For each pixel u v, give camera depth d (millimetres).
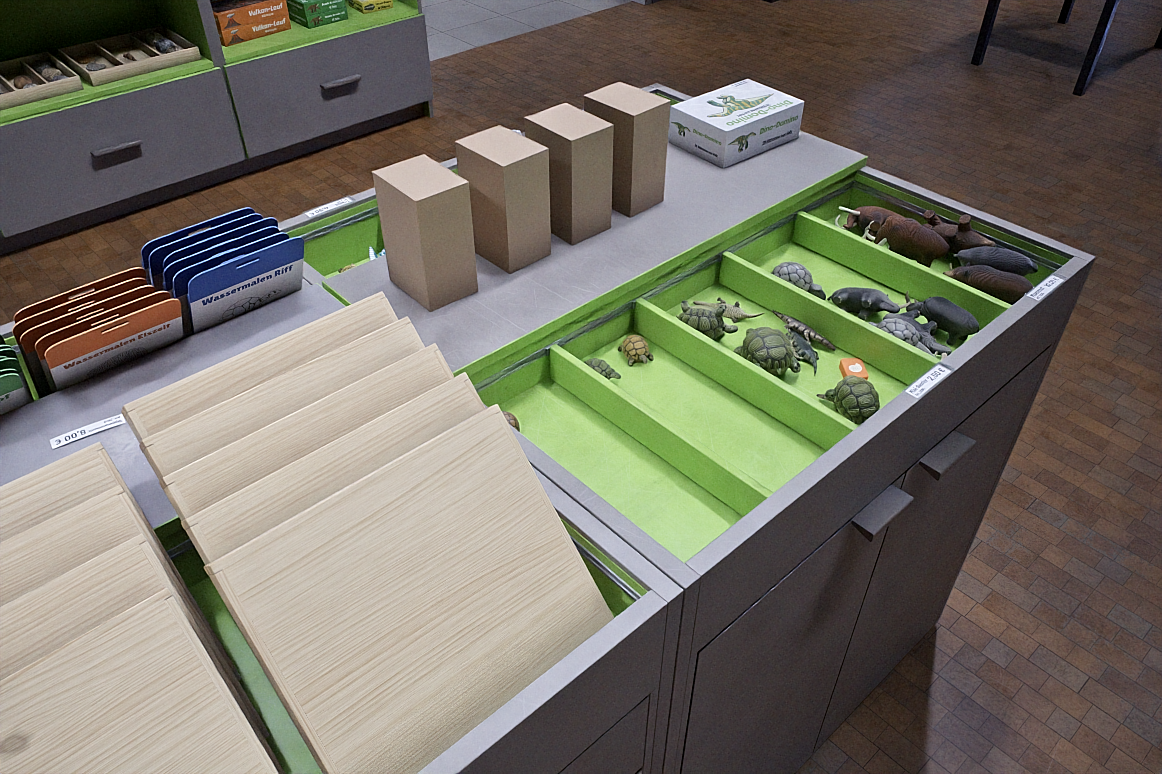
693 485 1051
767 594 1019
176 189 3285
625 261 1252
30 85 2848
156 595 710
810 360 1220
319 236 1400
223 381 895
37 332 988
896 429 1050
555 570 846
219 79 3128
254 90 3232
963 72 4244
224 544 750
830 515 1037
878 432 1012
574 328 1189
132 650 692
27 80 2908
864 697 1716
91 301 1041
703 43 4538
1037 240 1332
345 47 3391
